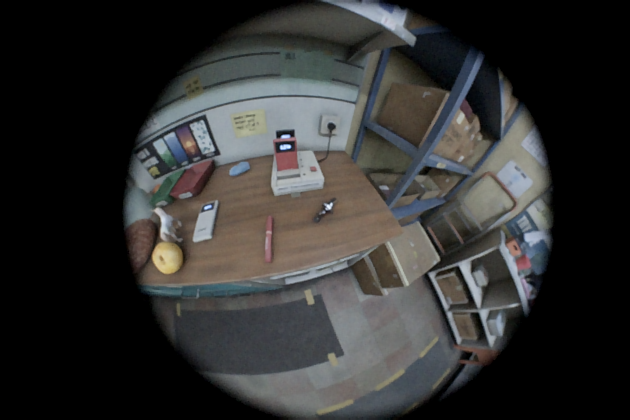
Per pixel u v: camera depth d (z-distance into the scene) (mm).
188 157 260
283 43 132
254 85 218
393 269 505
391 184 904
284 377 311
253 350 390
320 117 426
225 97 197
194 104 142
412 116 304
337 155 568
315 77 272
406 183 367
